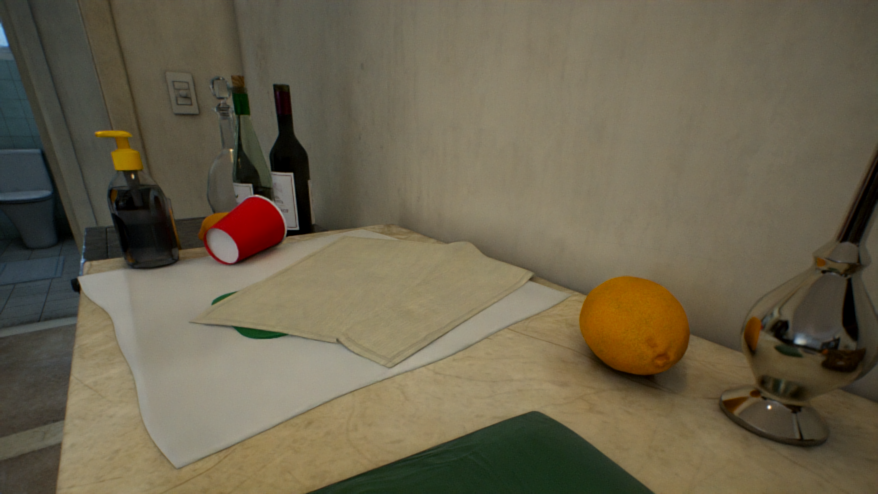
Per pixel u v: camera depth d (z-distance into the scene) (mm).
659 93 394
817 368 241
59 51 2014
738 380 332
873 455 258
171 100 1366
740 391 295
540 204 537
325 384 315
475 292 489
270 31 1158
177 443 255
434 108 664
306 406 291
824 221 321
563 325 417
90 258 783
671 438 269
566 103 475
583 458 236
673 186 403
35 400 1765
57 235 3986
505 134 558
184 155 1444
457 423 278
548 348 374
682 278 415
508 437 253
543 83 494
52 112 2062
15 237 4053
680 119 385
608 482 221
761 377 272
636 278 330
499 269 556
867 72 286
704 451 258
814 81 308
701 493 229
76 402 292
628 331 301
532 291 498
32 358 2069
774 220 345
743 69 340
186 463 241
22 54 1950
